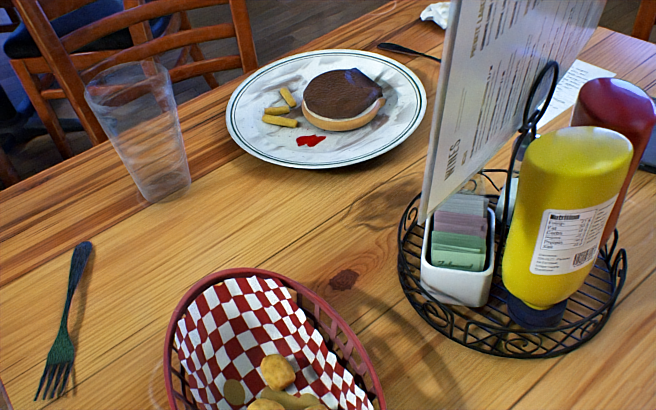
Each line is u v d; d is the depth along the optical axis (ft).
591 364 1.595
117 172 2.412
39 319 1.898
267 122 2.506
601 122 1.380
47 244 2.145
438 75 2.692
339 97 2.394
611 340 1.641
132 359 1.751
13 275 2.051
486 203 1.754
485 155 1.308
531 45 1.181
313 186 2.227
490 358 1.634
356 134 2.394
